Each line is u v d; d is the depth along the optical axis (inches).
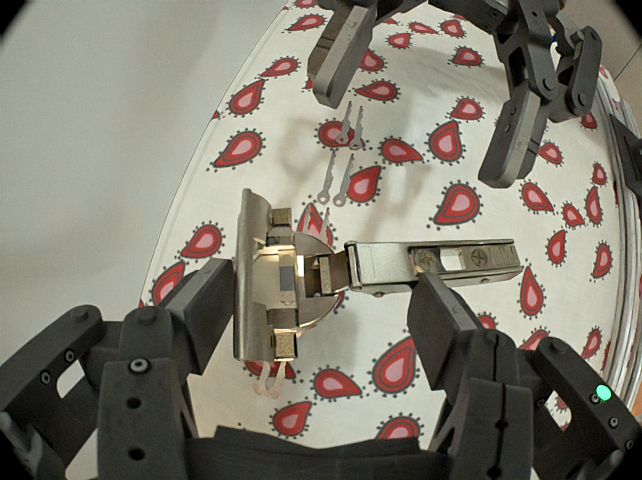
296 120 12.24
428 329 3.19
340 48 3.26
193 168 12.09
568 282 9.63
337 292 4.06
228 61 12.07
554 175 10.83
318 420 9.34
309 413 9.43
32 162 4.46
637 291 7.80
